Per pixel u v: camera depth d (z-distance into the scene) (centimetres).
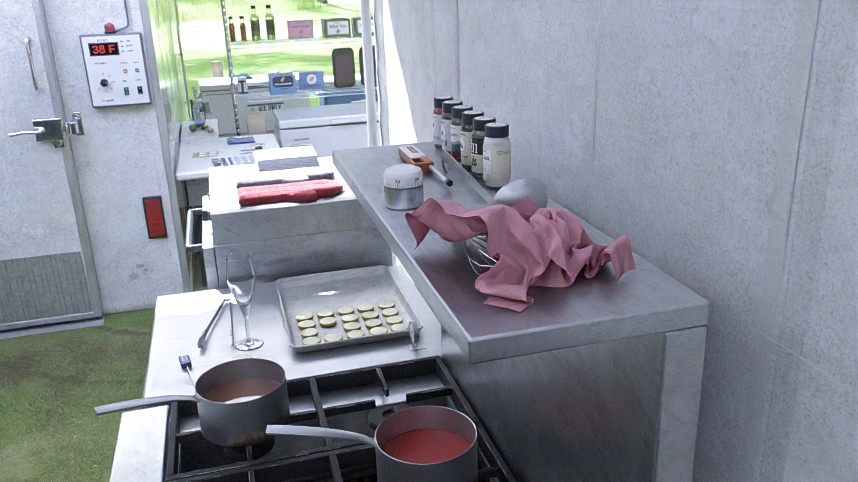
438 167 143.5
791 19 82.9
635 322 82.0
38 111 380.3
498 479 143.1
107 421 327.3
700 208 103.7
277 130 529.7
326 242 237.6
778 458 93.9
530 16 150.7
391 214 117.1
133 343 395.9
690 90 103.1
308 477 157.9
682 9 102.7
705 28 98.3
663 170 111.6
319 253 238.1
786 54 84.2
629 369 92.6
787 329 89.5
